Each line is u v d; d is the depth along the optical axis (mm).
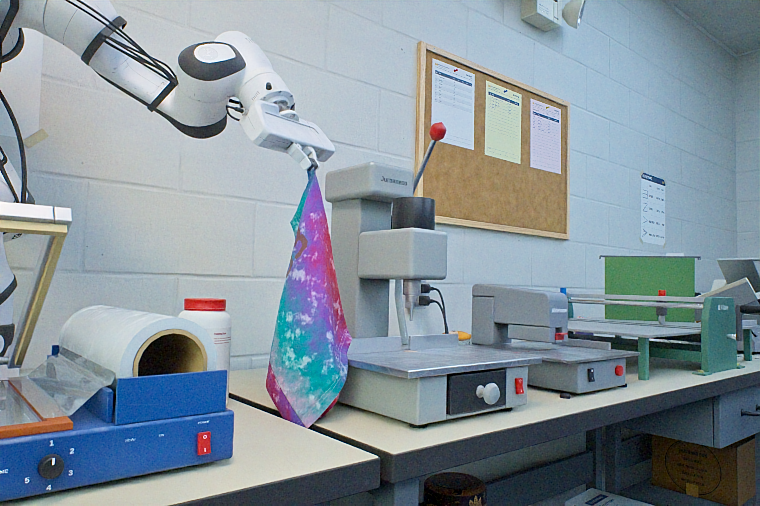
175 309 1337
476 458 846
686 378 1472
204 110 1011
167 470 653
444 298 1929
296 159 975
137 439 607
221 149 1423
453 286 1960
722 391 1476
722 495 2299
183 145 1361
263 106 944
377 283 1178
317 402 891
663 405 1253
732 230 3699
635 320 2041
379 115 1765
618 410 1124
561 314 1326
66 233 623
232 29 1452
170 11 1350
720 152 3603
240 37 1042
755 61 3724
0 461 528
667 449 2466
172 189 1341
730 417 1587
